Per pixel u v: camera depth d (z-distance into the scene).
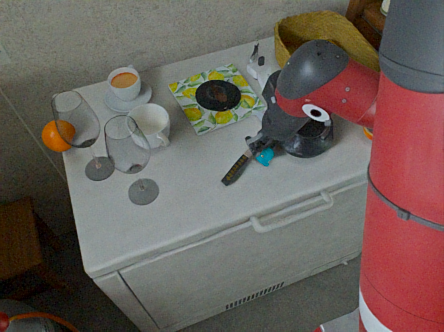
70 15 0.935
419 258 0.241
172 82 1.046
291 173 0.867
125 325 1.481
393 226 0.248
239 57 1.101
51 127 0.861
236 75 1.047
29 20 0.908
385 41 0.223
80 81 1.099
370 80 0.554
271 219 0.883
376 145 0.252
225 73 1.050
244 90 1.010
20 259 1.228
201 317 1.405
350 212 1.066
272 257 1.131
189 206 0.823
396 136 0.225
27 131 1.172
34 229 1.289
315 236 1.125
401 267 0.255
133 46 1.072
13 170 1.282
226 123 0.948
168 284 0.976
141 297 0.978
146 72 1.071
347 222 1.133
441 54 0.183
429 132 0.203
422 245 0.235
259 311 1.503
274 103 0.666
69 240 1.691
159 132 0.839
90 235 0.787
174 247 0.803
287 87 0.595
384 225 0.256
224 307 1.416
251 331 1.461
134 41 1.061
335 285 1.556
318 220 1.017
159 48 1.110
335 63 0.548
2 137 1.155
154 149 0.914
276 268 1.249
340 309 1.502
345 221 1.118
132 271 0.822
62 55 1.013
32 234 1.278
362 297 0.322
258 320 1.483
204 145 0.918
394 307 0.276
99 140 0.933
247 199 0.830
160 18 1.034
